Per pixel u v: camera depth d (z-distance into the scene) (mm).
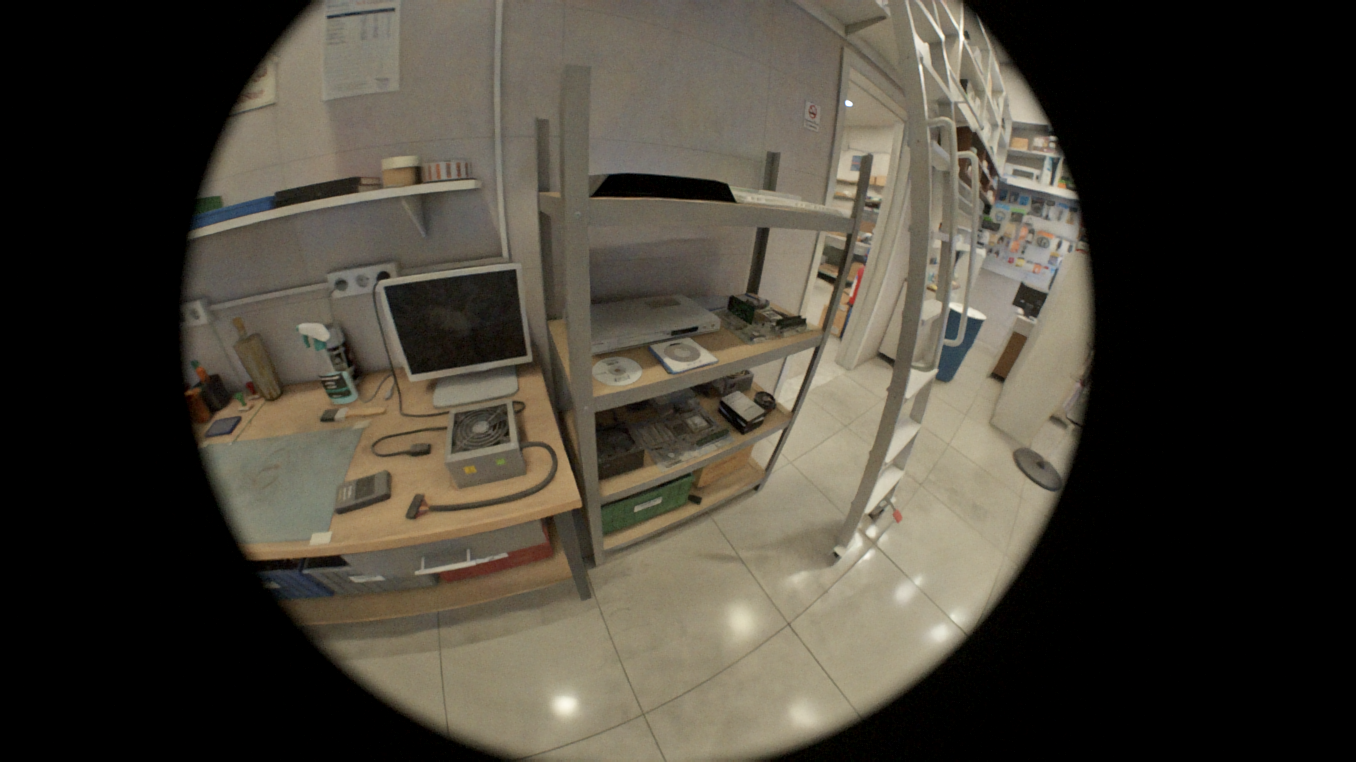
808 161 1159
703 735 464
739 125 957
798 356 2518
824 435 1647
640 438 997
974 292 2962
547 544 811
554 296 904
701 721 503
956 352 1968
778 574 940
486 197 747
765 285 1360
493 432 535
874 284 2003
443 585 703
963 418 1655
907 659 535
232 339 518
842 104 1084
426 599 648
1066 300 1029
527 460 572
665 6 675
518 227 821
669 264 1091
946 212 787
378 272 660
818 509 1197
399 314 597
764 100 948
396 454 521
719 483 1239
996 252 2547
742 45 818
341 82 450
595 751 423
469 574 733
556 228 869
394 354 799
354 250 637
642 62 740
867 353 2389
